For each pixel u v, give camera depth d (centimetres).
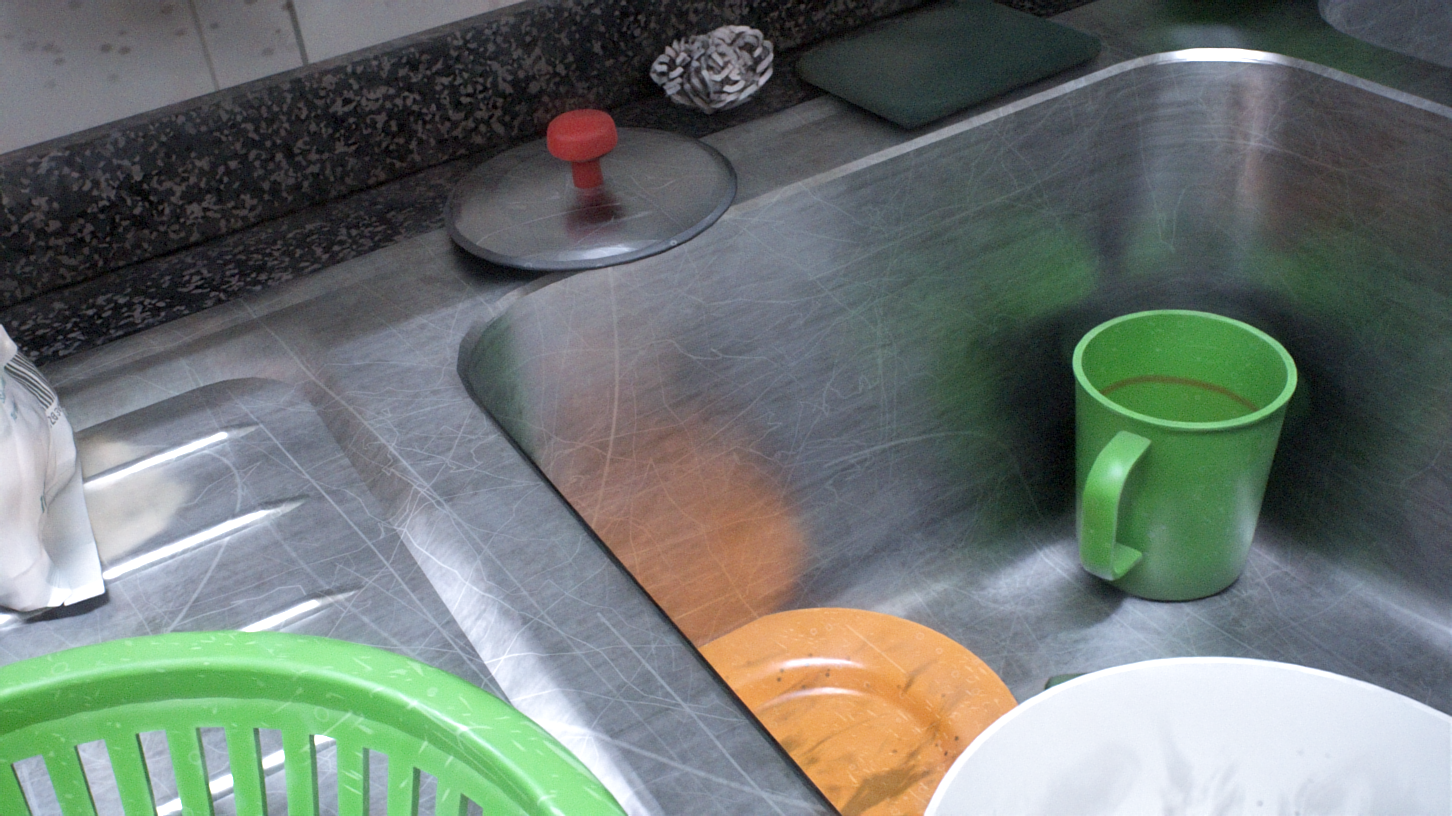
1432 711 42.4
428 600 36.6
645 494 54.5
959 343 59.5
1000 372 61.4
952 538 63.7
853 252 54.6
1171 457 56.2
